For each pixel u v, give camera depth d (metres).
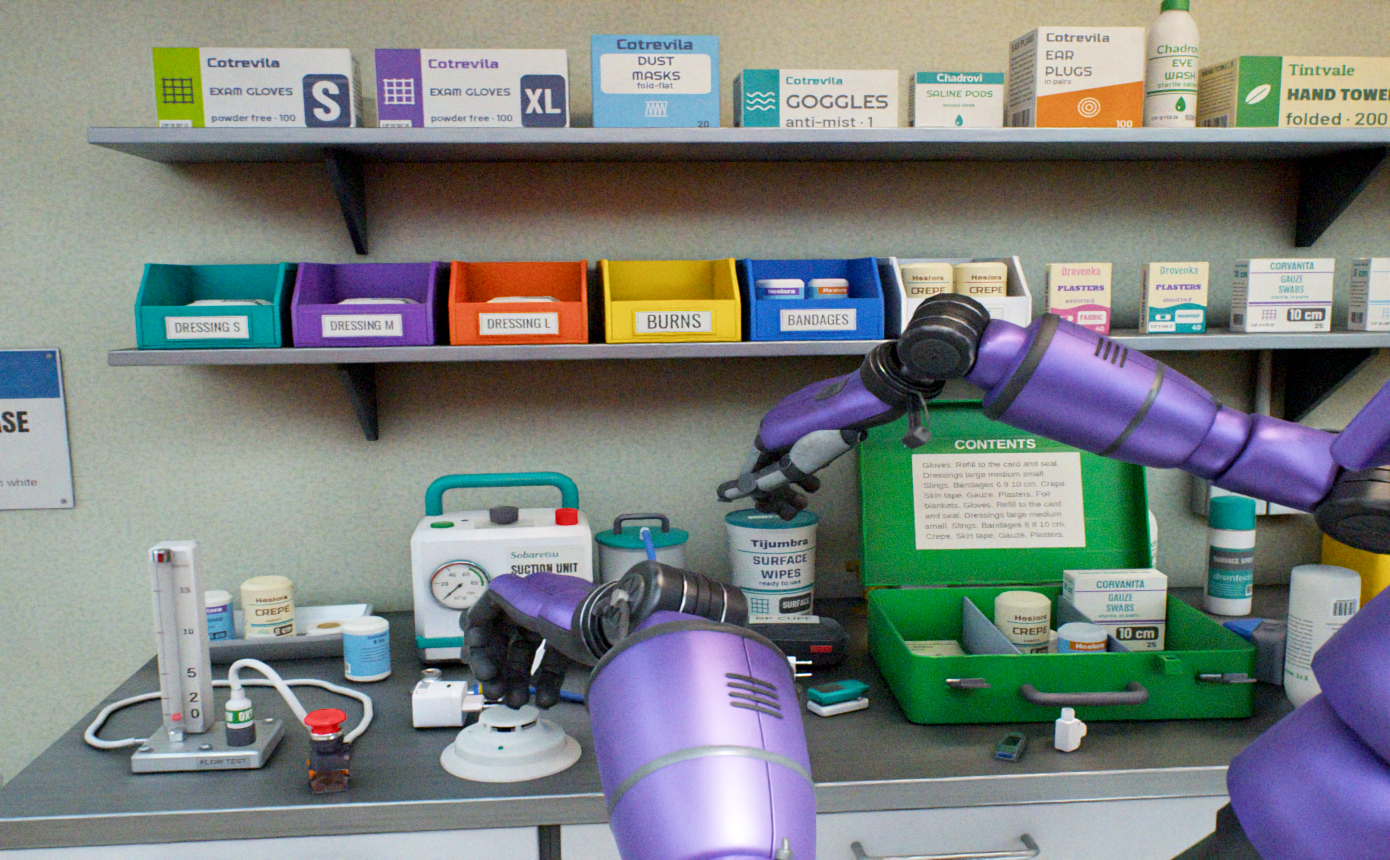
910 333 1.248
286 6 1.613
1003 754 1.188
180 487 1.702
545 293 1.674
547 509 1.599
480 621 1.152
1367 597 1.667
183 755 1.176
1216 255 1.770
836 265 1.700
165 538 1.712
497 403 1.719
